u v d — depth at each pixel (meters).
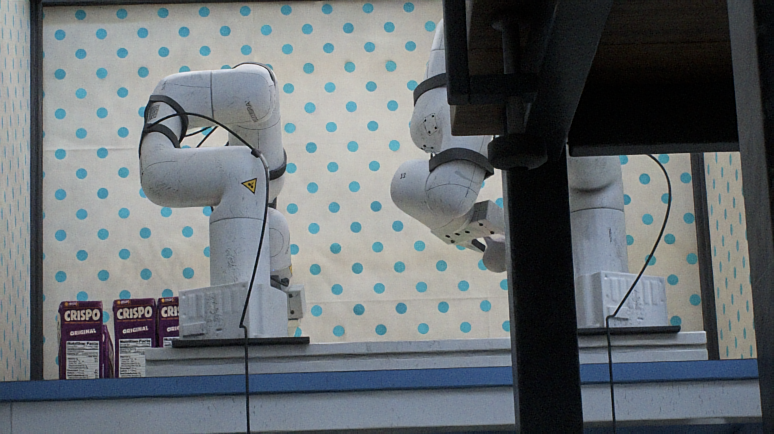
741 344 3.548
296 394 2.888
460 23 1.282
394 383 2.887
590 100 1.425
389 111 3.830
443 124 3.062
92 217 3.763
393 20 3.872
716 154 3.702
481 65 1.380
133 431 2.868
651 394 2.906
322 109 3.826
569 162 2.946
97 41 3.842
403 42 3.862
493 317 3.745
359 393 2.892
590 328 2.912
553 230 1.436
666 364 2.906
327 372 2.887
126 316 3.378
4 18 3.440
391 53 3.856
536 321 1.421
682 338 2.928
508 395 2.898
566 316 1.422
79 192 3.773
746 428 3.249
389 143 3.815
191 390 2.874
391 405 2.889
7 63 3.464
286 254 3.323
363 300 3.744
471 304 3.749
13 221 3.488
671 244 3.789
